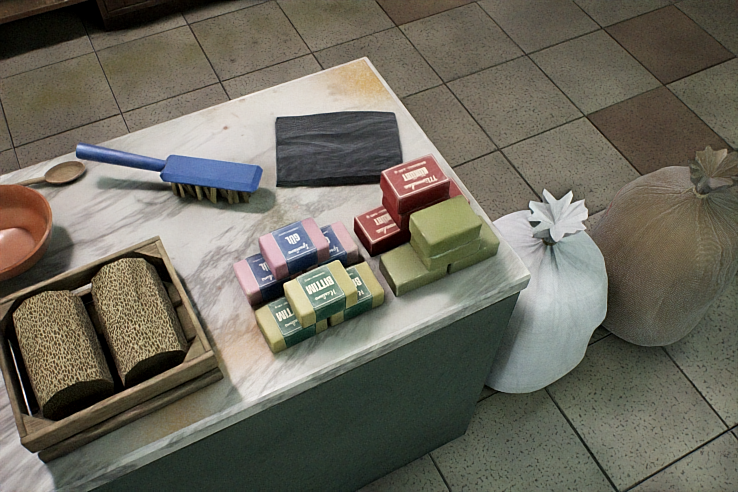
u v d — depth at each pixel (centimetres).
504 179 181.8
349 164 99.6
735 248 129.8
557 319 122.5
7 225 92.5
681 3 227.4
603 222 141.6
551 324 122.9
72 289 83.4
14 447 76.5
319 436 99.9
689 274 129.8
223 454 87.6
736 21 222.5
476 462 138.7
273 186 98.8
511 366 133.2
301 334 82.8
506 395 147.0
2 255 90.1
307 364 83.0
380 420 107.8
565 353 133.5
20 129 188.7
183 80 201.1
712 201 130.5
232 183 92.9
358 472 125.4
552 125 193.6
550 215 118.7
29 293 80.1
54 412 74.9
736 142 191.4
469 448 140.3
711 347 154.5
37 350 74.0
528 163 185.2
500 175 182.5
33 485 74.1
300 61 206.9
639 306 140.6
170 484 86.9
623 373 150.5
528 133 191.6
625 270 138.0
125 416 76.4
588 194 179.4
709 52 213.3
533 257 123.0
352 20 218.6
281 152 100.3
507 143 189.3
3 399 79.6
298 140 101.8
